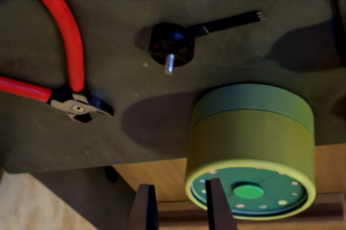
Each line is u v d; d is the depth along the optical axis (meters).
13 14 0.372
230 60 0.387
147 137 0.484
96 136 0.492
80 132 0.489
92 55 0.398
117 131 0.481
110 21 0.367
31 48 0.399
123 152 0.510
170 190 0.657
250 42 0.369
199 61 0.391
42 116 0.474
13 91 0.430
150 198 0.215
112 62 0.403
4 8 0.368
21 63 0.415
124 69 0.408
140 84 0.421
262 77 0.398
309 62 0.379
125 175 0.638
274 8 0.341
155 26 0.366
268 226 0.626
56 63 0.411
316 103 0.417
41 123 0.483
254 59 0.383
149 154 0.508
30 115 0.475
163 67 0.401
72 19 0.361
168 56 0.362
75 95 0.425
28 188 0.609
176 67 0.399
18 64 0.417
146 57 0.394
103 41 0.384
